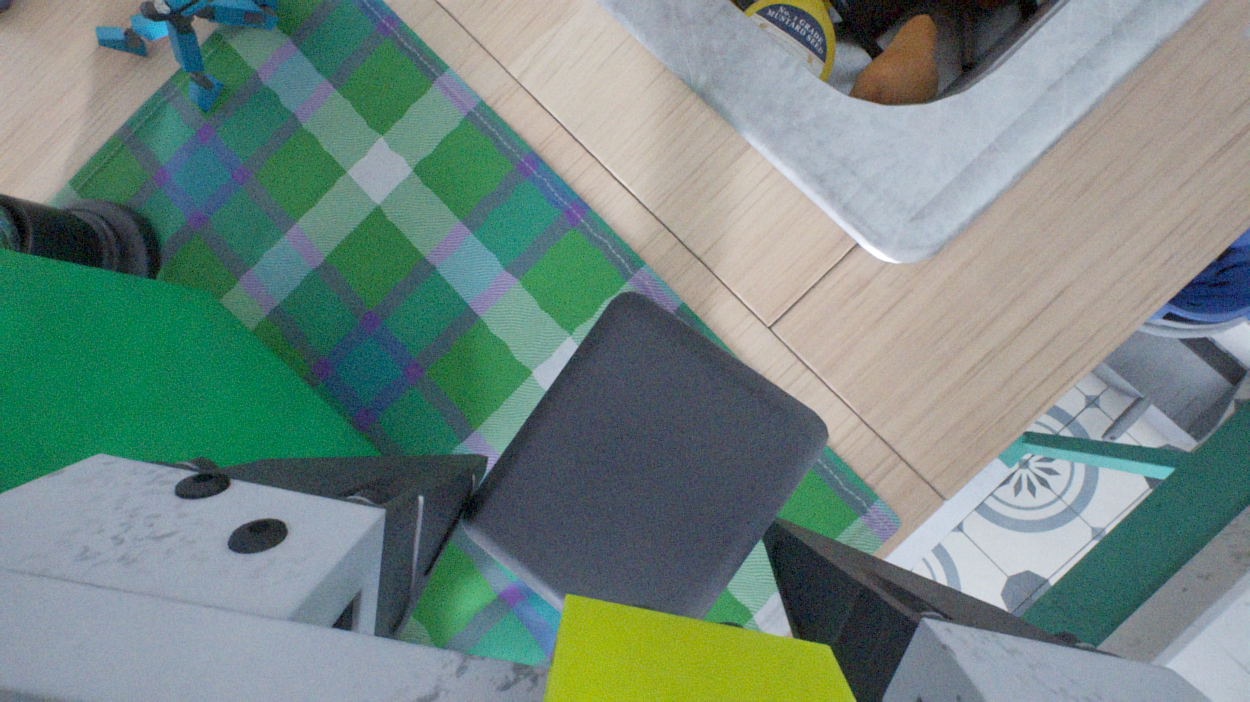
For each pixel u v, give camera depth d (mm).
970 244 175
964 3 417
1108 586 158
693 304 185
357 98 207
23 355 118
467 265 195
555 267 191
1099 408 976
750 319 182
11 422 102
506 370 190
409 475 93
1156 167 170
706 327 183
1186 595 138
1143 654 135
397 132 203
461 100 201
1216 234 166
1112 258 169
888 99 361
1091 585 162
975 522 984
